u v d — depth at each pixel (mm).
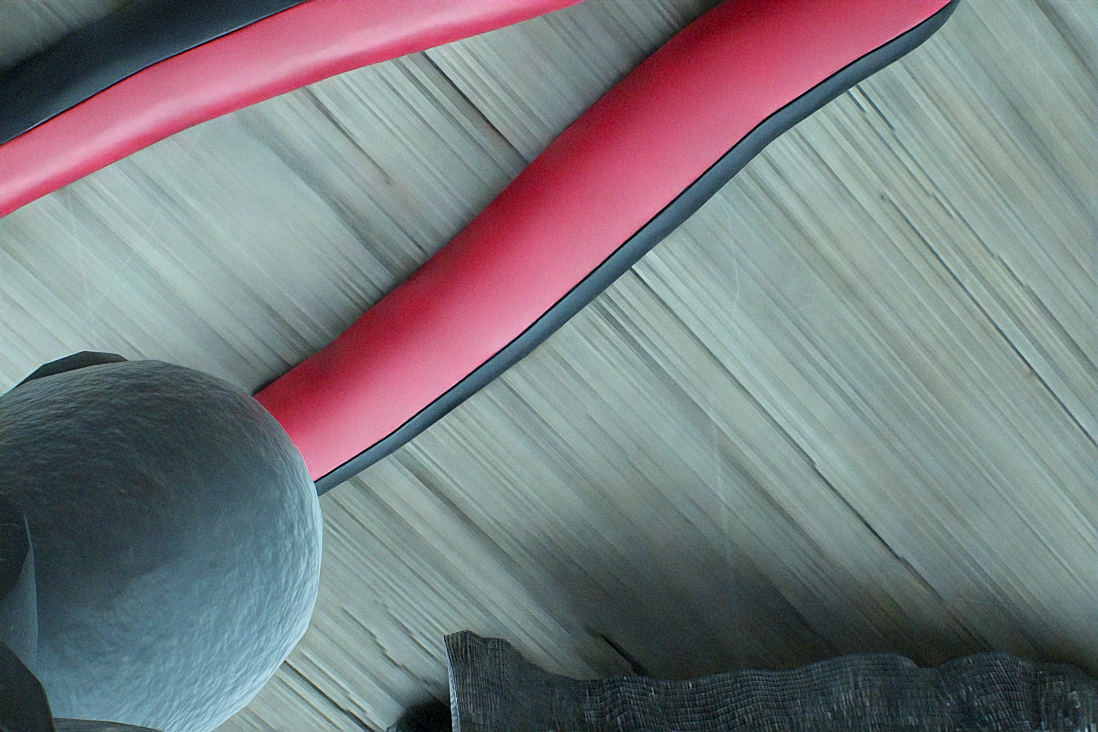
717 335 229
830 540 242
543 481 231
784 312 229
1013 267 232
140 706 124
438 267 211
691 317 227
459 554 233
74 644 120
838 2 204
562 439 230
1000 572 248
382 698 238
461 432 227
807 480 238
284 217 214
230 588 129
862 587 245
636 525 236
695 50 206
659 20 213
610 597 239
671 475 234
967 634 251
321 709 237
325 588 231
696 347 229
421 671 238
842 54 205
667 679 245
